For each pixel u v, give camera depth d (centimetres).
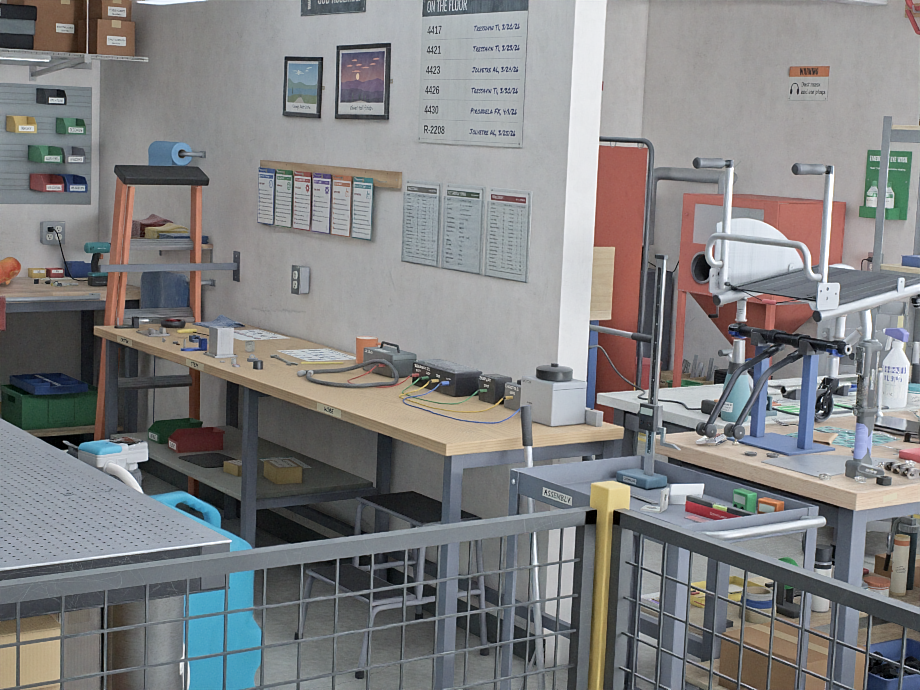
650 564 649.2
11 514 352.8
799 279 448.7
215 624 447.2
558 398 472.6
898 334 508.9
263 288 668.3
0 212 786.8
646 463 428.5
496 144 525.9
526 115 512.3
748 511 386.6
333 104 613.5
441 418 479.4
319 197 620.6
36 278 788.9
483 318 537.1
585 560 217.7
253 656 458.8
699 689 484.6
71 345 816.9
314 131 626.7
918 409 511.1
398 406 496.7
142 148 765.5
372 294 595.8
